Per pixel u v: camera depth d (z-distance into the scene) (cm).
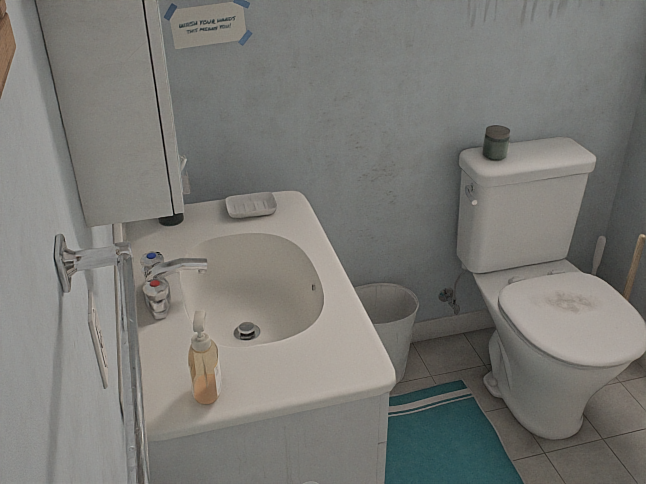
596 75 222.1
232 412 119.9
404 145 216.8
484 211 215.0
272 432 124.3
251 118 198.7
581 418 222.7
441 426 226.2
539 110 223.3
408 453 217.1
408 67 203.4
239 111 196.7
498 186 210.6
